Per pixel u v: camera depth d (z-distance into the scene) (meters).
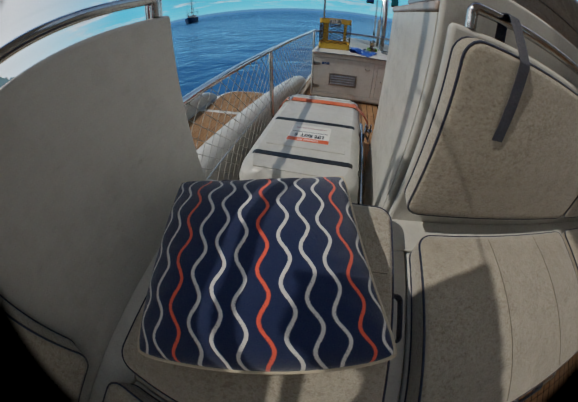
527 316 0.172
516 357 0.113
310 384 0.173
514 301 0.214
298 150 0.814
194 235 0.260
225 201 0.314
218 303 0.190
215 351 0.153
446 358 0.178
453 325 0.225
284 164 0.746
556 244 0.283
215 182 0.384
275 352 0.162
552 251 0.271
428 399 0.124
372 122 1.764
